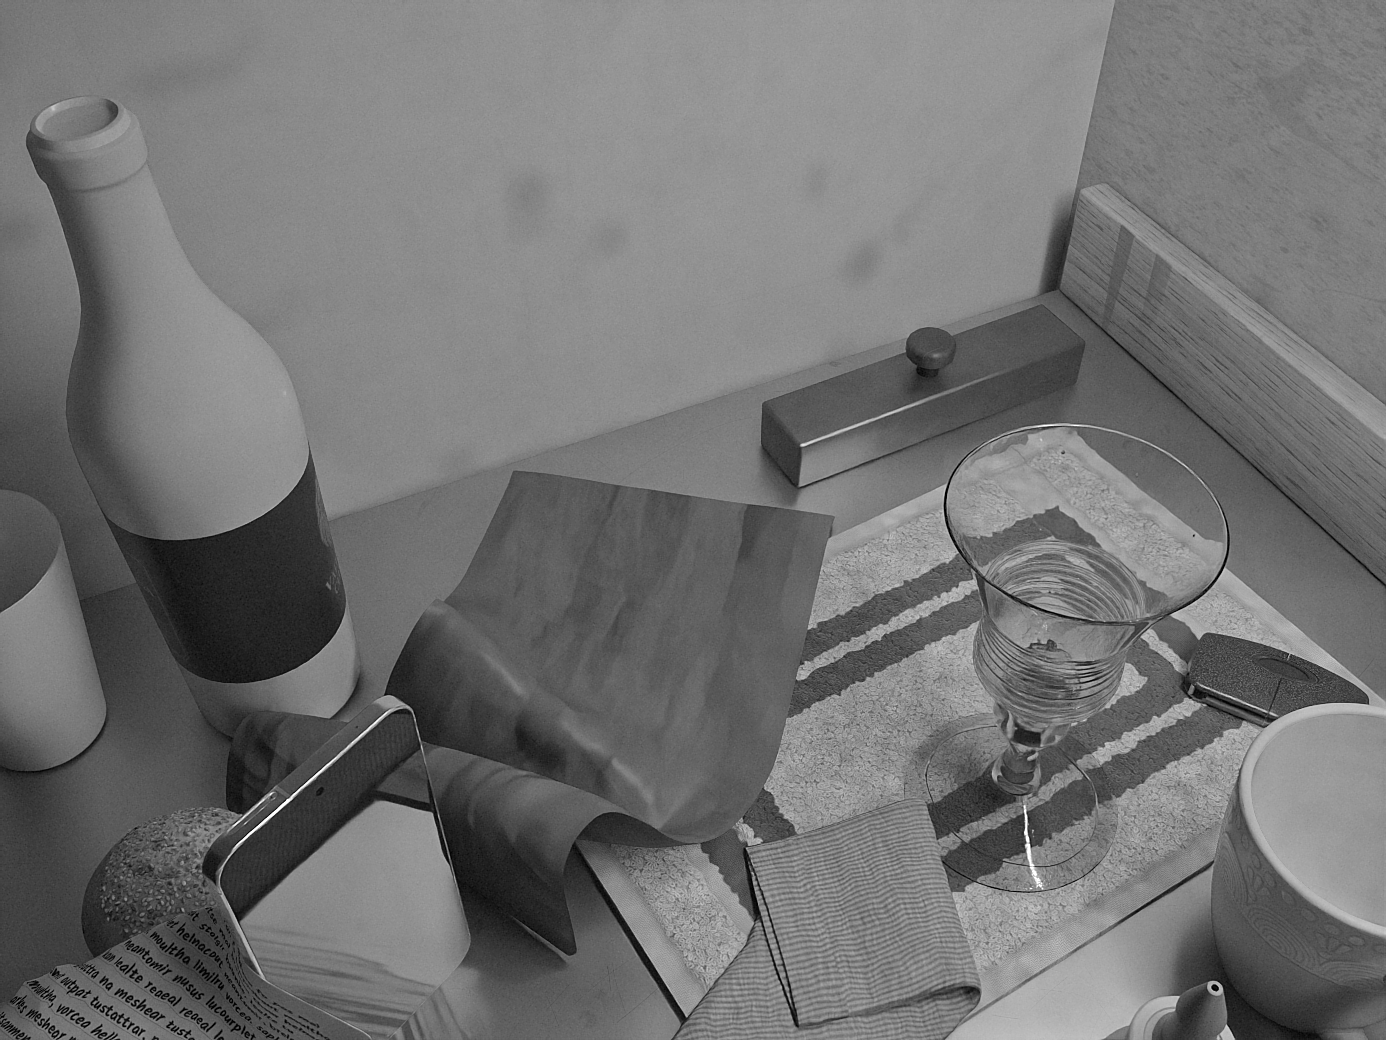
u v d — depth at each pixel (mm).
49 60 537
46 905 566
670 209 711
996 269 846
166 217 471
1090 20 750
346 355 684
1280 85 663
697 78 667
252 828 400
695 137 689
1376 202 634
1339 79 631
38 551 596
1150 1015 425
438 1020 530
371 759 432
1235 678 616
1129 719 618
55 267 591
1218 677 617
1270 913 469
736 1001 526
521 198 669
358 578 688
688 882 565
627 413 792
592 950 549
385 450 733
